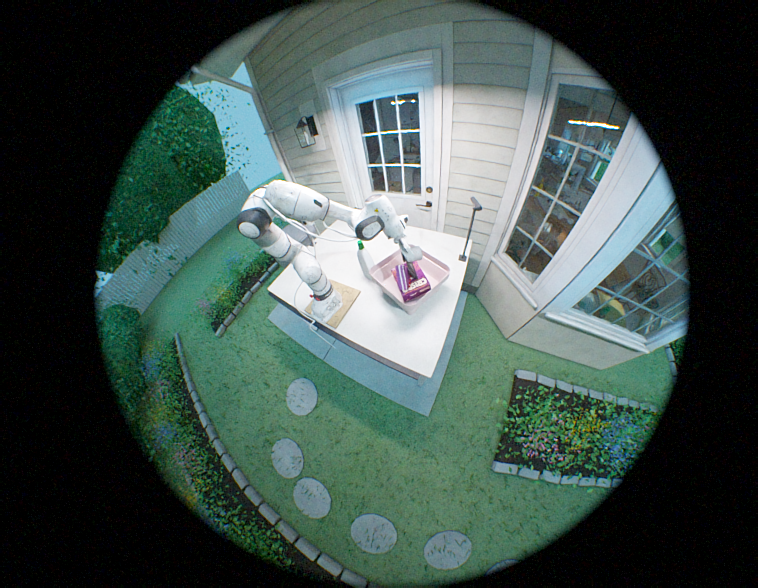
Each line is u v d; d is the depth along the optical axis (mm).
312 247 1407
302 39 439
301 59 572
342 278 1124
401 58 502
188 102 2076
